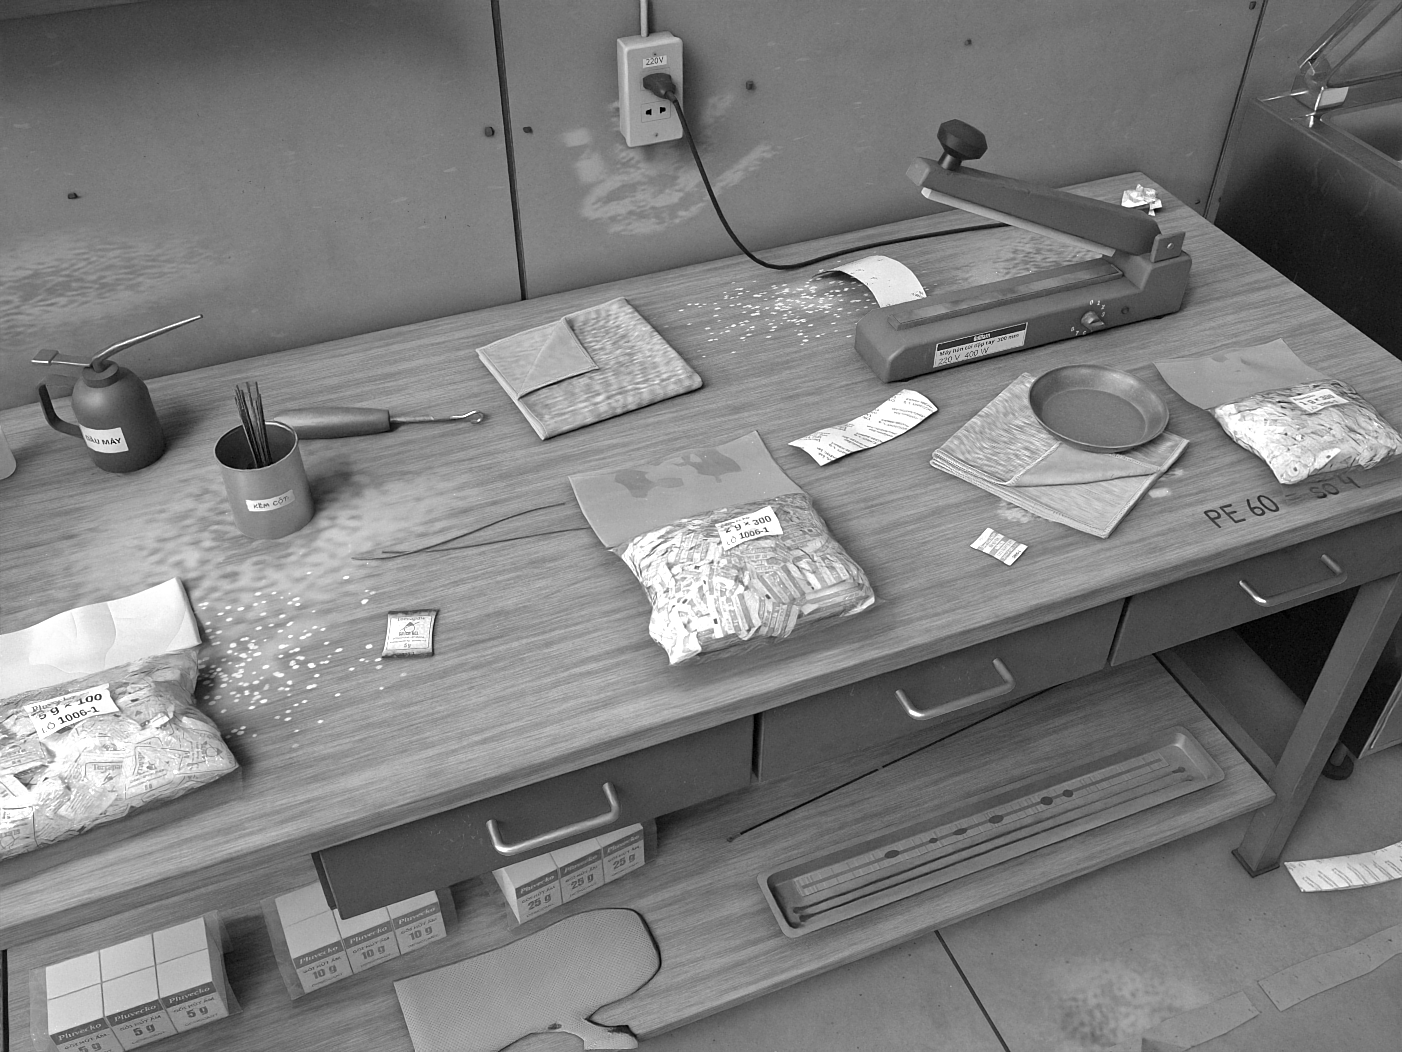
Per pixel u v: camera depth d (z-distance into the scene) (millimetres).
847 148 1711
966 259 1735
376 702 1178
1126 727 1962
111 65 1321
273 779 1115
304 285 1547
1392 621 1627
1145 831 1827
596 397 1493
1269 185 1868
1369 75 1919
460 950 1694
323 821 1084
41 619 1254
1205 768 1894
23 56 1286
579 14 1467
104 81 1328
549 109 1524
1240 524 1351
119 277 1459
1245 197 1917
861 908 1714
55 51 1294
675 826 1834
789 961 1682
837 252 1737
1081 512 1355
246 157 1429
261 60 1372
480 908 1739
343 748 1140
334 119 1439
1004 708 1990
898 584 1287
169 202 1428
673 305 1654
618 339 1583
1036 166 1848
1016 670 1363
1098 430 1433
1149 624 1404
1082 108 1814
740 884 1766
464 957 1687
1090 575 1296
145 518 1360
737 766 1283
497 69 1472
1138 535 1339
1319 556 1447
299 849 1085
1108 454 1409
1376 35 1933
